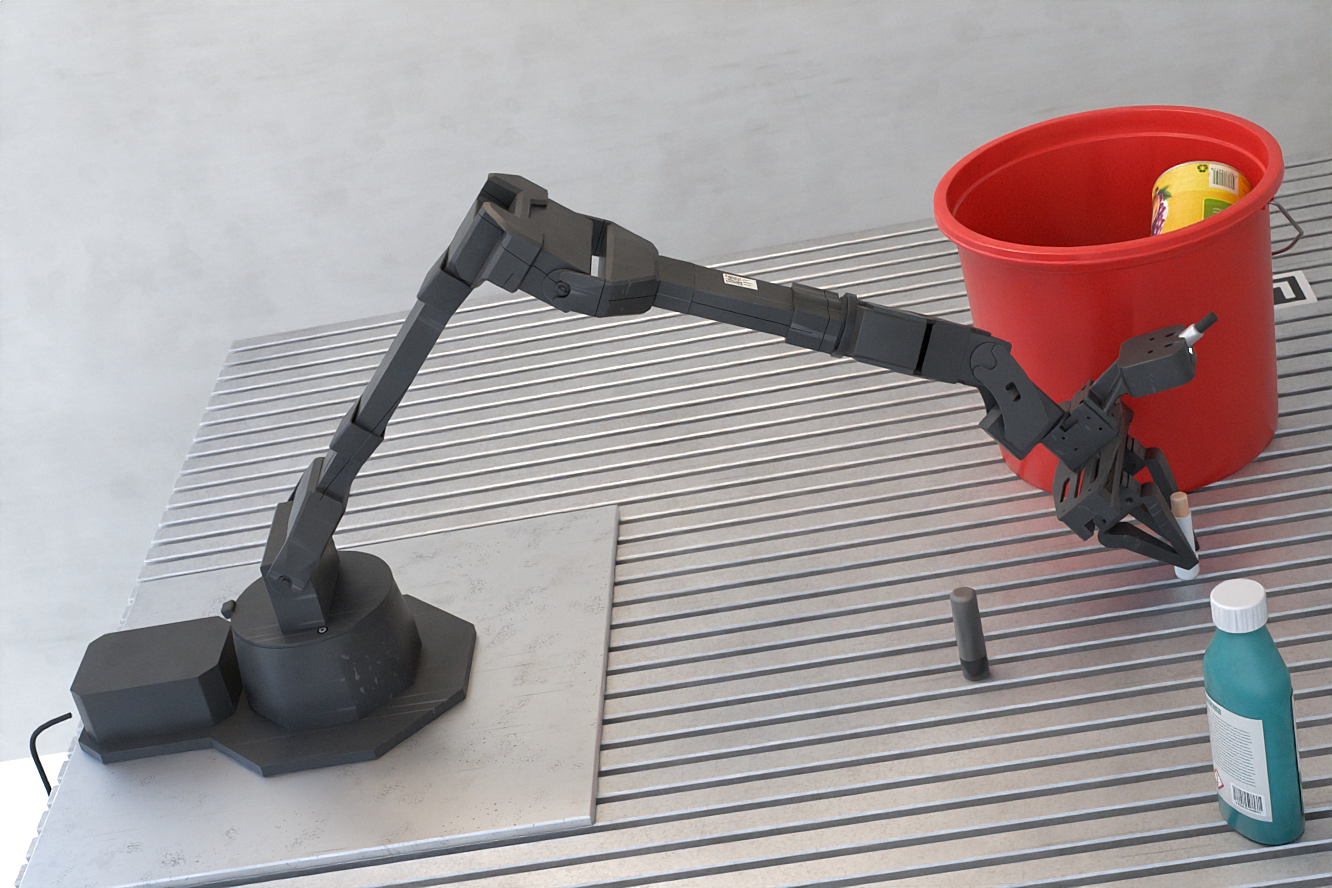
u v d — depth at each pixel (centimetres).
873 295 223.0
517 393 219.9
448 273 162.5
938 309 217.3
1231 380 179.3
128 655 180.9
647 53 283.0
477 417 217.3
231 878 164.5
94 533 318.0
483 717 173.8
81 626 325.4
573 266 159.7
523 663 178.9
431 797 166.6
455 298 163.2
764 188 291.1
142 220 295.3
